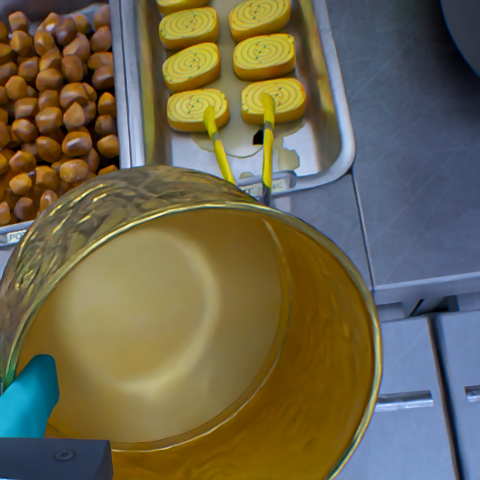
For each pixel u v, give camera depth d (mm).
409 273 435
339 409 234
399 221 446
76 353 315
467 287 439
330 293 232
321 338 256
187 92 587
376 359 208
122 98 557
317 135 546
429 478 444
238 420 306
